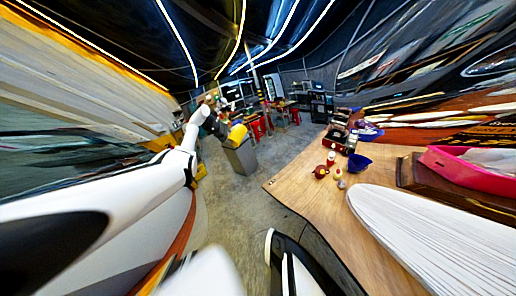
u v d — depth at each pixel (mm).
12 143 2624
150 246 914
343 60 2292
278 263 588
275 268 596
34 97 882
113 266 817
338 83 2516
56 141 2744
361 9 2107
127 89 1568
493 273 268
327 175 571
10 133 1010
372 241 315
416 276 255
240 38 1564
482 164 389
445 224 304
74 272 758
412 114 947
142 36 1790
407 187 412
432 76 1650
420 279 252
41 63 1157
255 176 1772
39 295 719
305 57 2842
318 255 686
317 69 2769
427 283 248
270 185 659
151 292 693
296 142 2356
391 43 2008
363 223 292
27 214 107
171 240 1007
